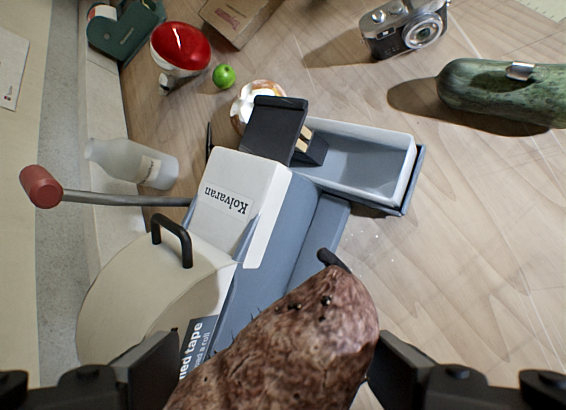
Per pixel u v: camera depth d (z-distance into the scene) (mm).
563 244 219
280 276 316
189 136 537
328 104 383
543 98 211
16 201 409
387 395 77
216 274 224
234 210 265
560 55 242
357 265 322
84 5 833
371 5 372
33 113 528
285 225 291
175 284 209
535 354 215
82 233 480
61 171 513
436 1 259
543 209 231
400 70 334
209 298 226
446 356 252
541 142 240
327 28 408
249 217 254
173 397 83
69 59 720
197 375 87
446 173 286
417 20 276
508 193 249
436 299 269
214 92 522
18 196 416
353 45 377
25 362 308
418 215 295
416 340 271
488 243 252
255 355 78
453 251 269
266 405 69
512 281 235
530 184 240
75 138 589
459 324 252
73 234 464
